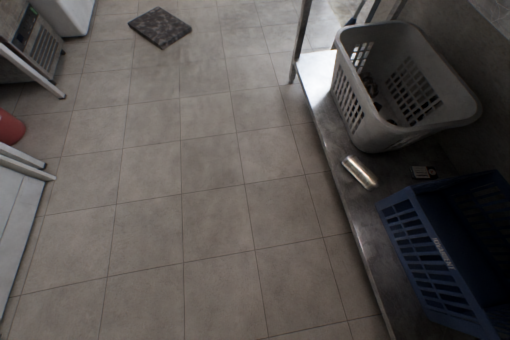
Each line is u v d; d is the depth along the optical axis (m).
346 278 0.921
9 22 1.138
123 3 1.792
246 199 1.071
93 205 1.051
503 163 0.801
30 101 1.330
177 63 1.491
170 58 1.513
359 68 1.198
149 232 0.998
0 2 1.113
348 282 0.914
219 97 1.357
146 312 0.864
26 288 0.902
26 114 1.287
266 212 1.043
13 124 1.170
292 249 0.970
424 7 1.006
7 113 1.161
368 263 0.766
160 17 1.654
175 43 1.583
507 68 0.755
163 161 1.159
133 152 1.181
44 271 0.928
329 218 1.032
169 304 0.875
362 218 0.835
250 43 1.589
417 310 0.708
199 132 1.241
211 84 1.406
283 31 1.654
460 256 0.773
